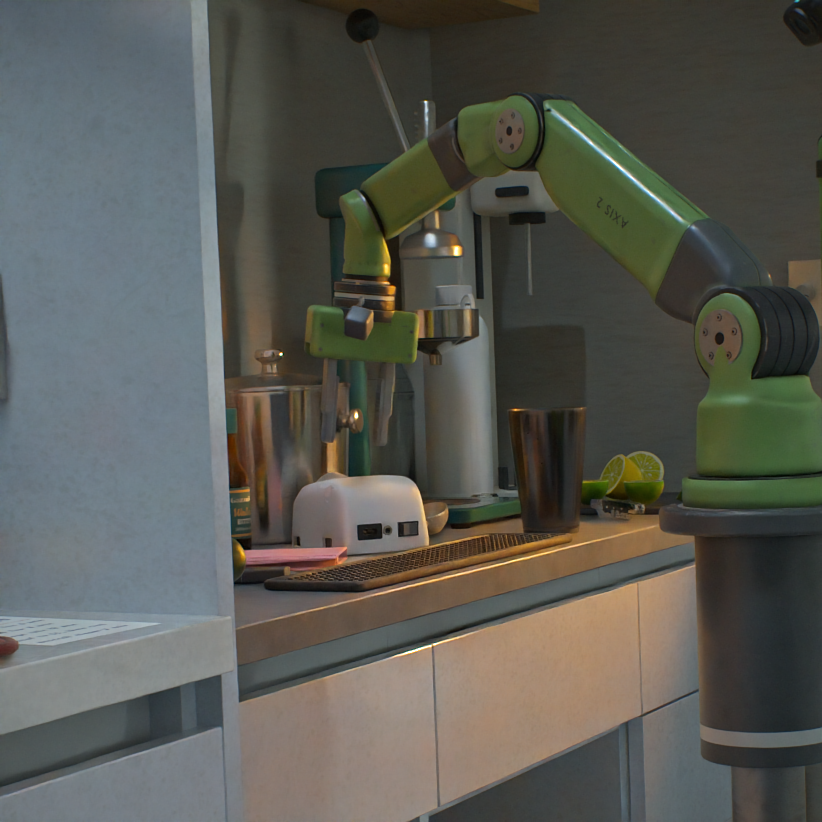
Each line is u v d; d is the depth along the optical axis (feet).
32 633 4.289
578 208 6.056
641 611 7.636
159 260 4.495
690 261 5.700
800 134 8.859
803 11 6.880
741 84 8.963
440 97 9.639
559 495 7.255
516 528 7.646
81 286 4.597
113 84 4.514
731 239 5.716
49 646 4.085
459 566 6.242
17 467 4.722
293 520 7.077
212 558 4.493
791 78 8.858
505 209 8.788
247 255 8.246
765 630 5.524
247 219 8.247
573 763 7.722
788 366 5.570
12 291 4.688
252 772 5.275
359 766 5.765
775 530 5.407
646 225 5.838
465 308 8.523
